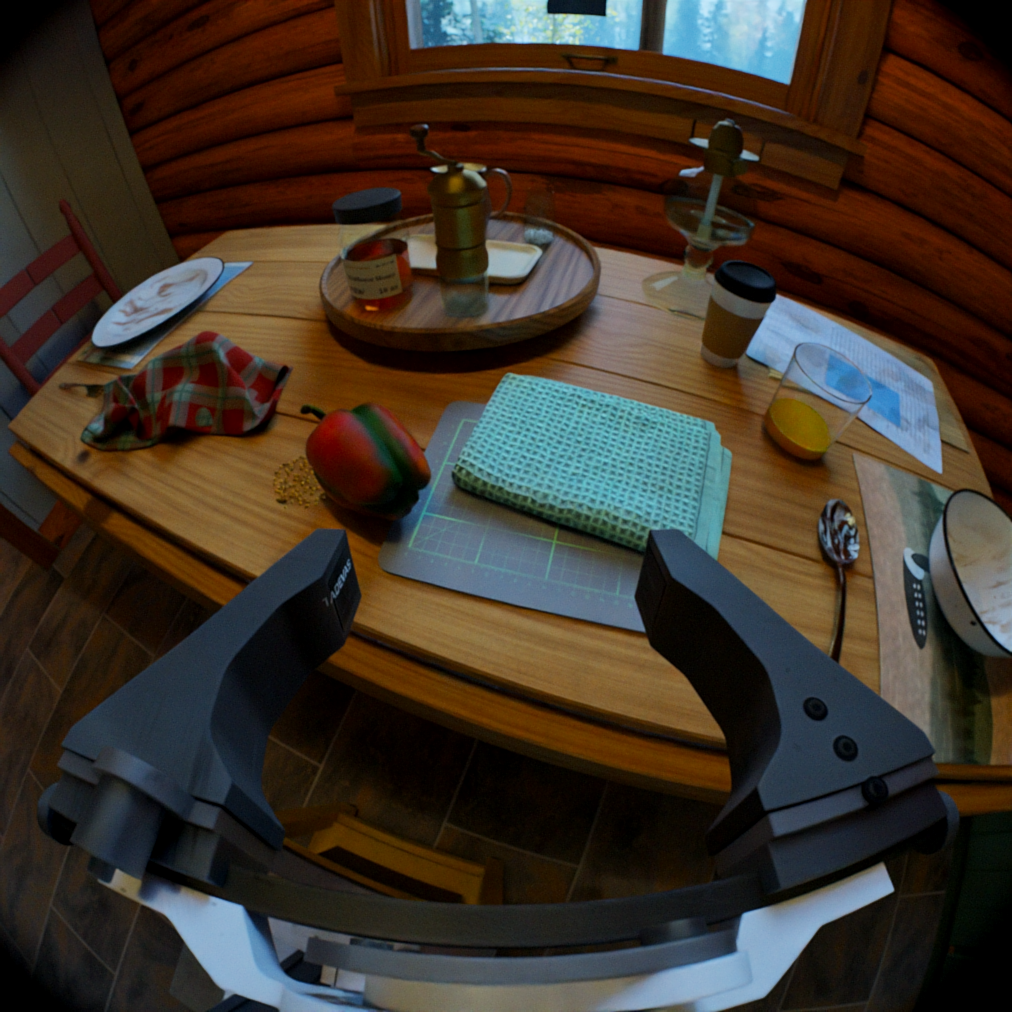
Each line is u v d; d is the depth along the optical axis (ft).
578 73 1.886
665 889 2.195
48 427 1.388
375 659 0.970
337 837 2.104
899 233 1.890
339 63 2.296
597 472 1.060
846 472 1.135
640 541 0.964
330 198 3.277
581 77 1.898
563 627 0.913
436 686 0.935
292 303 1.723
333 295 1.484
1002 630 0.716
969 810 0.586
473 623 0.923
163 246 4.055
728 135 1.049
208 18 1.815
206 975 0.889
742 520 1.050
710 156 1.138
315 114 2.639
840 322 1.656
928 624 0.820
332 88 2.397
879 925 1.633
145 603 3.462
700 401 1.301
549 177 2.732
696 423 1.178
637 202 2.638
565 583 0.961
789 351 1.462
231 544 1.040
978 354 2.119
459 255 1.158
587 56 1.892
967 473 1.128
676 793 1.302
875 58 1.093
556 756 1.044
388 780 2.723
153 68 2.201
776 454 1.176
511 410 1.186
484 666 0.870
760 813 0.164
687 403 1.295
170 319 1.749
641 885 2.232
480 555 1.005
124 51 2.021
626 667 0.858
